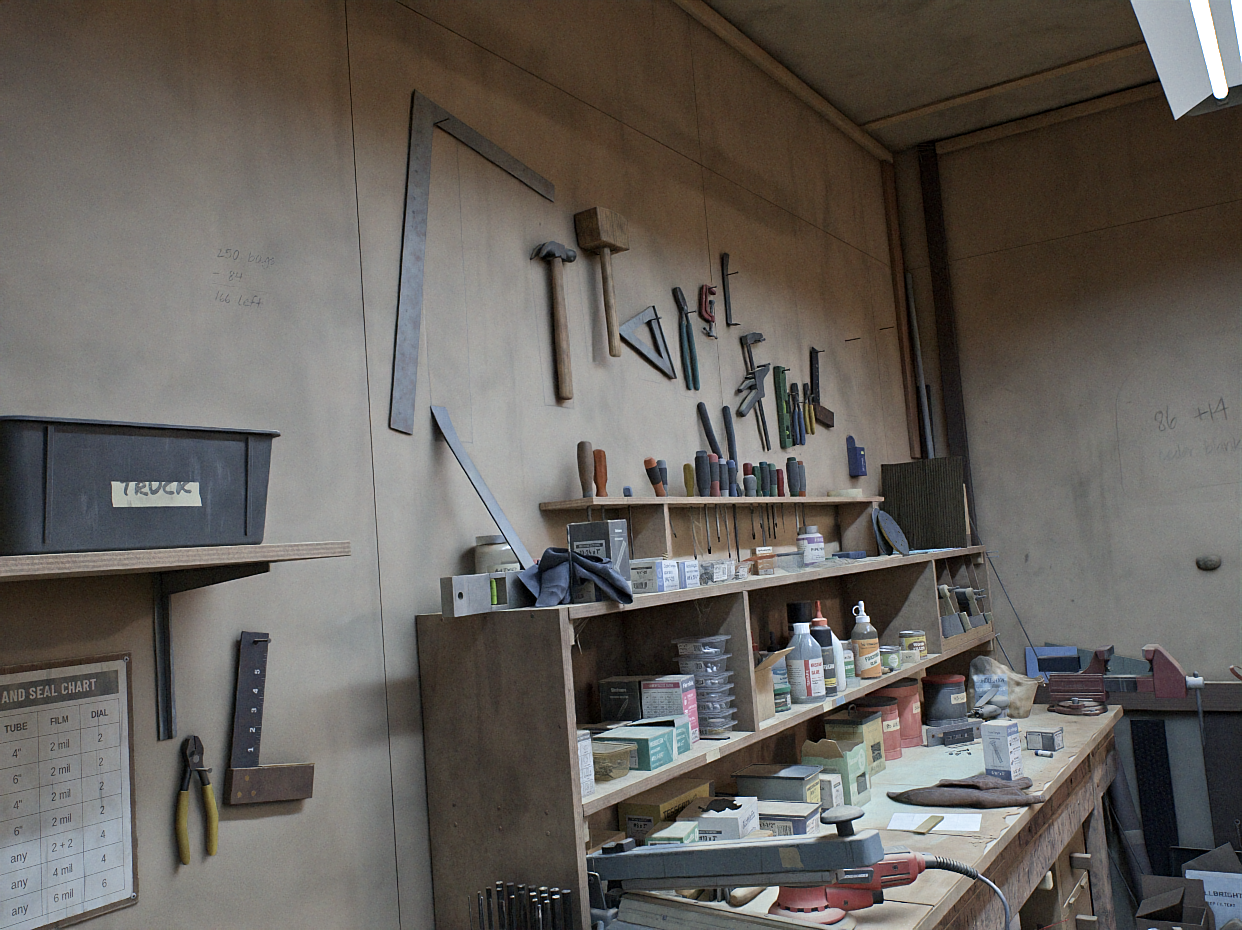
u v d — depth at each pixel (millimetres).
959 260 3977
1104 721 3113
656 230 2538
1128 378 3652
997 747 2505
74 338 1298
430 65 1915
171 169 1440
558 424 2117
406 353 1771
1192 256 3557
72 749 1235
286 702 1497
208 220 1480
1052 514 3773
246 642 1440
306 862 1495
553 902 1487
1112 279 3689
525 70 2163
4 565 946
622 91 2479
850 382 3512
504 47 2110
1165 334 3594
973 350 3939
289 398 1563
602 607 1659
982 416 3915
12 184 1256
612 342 2238
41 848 1194
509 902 1559
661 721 1950
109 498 1066
